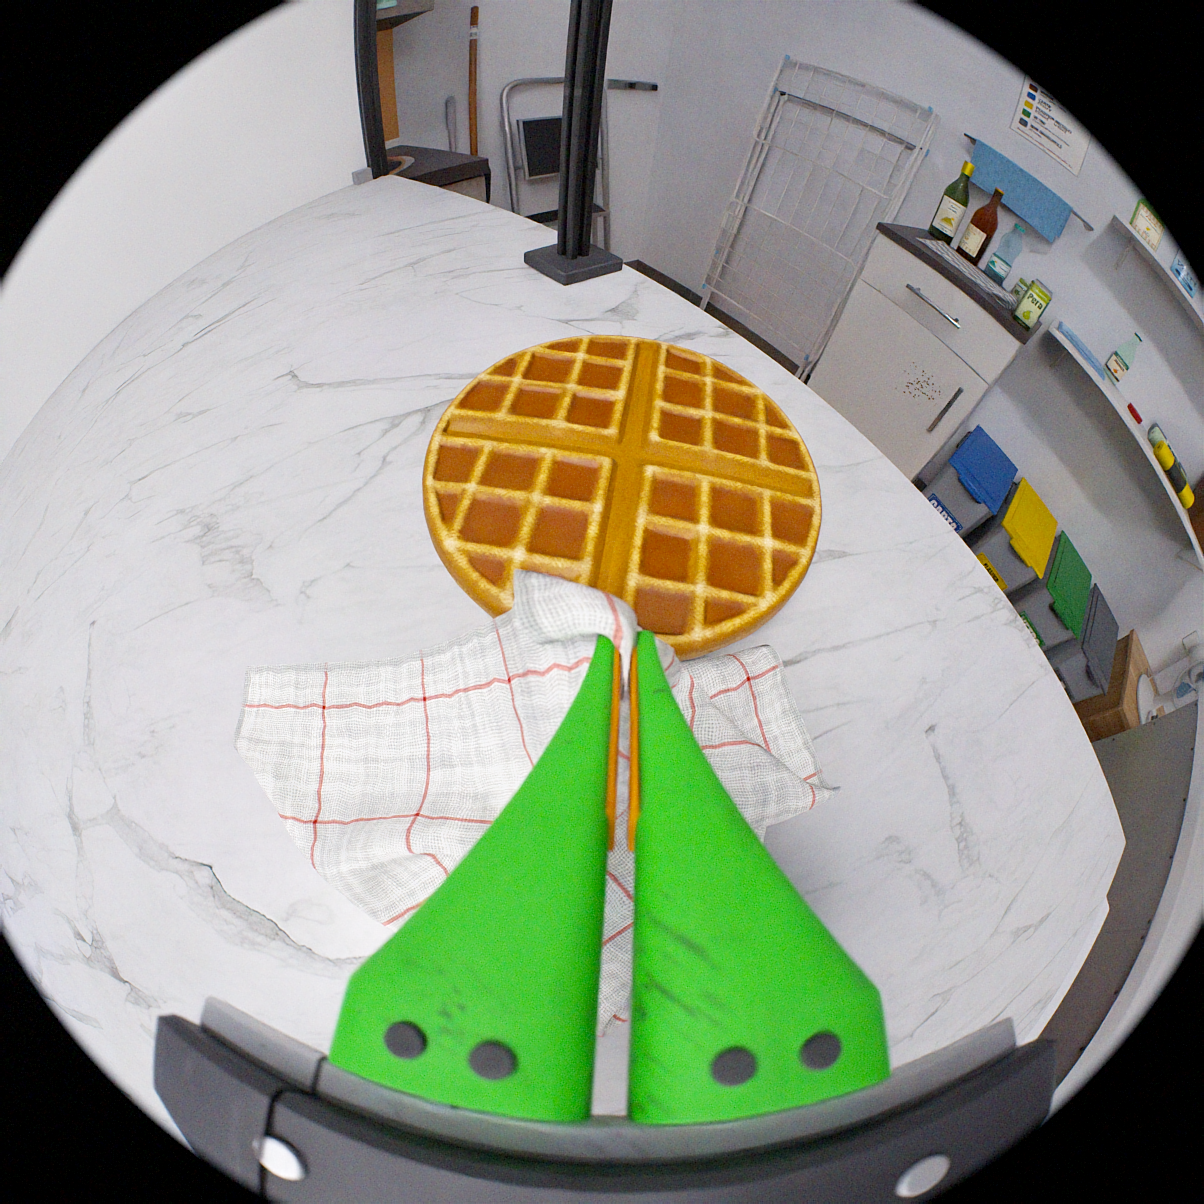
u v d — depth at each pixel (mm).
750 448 198
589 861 51
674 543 175
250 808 153
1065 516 906
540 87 805
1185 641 531
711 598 165
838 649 203
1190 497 351
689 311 302
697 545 173
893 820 171
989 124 312
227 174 293
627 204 1478
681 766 63
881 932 149
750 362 281
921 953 143
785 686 191
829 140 765
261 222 422
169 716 162
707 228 1404
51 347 228
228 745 162
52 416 260
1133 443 562
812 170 904
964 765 182
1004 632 215
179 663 173
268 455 226
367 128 378
